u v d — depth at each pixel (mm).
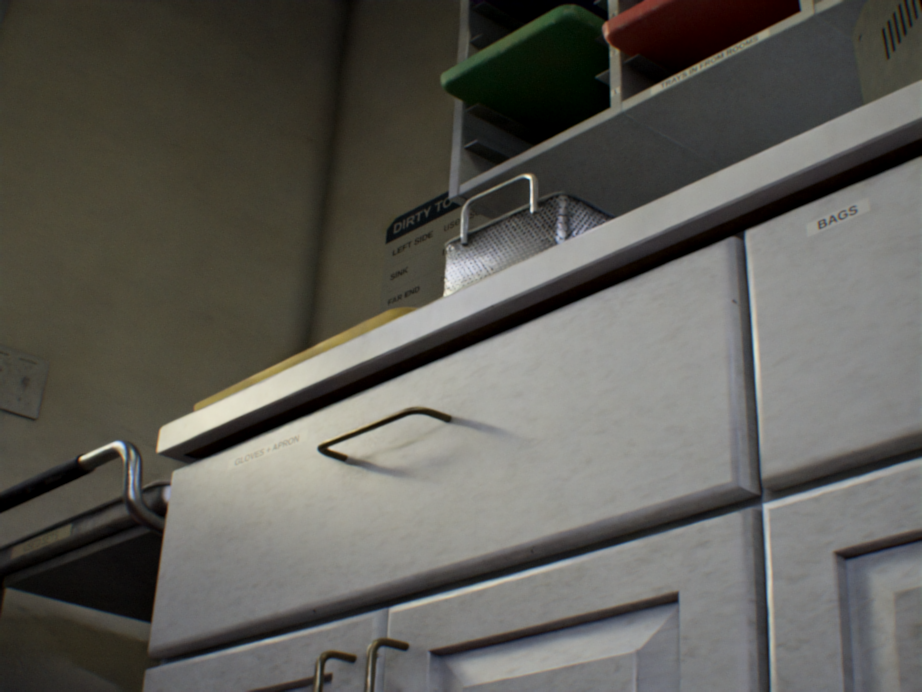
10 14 2560
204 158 2727
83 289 2441
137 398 2427
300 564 1310
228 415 1475
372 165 2809
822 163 1031
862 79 1320
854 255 994
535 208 1282
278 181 2825
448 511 1193
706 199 1101
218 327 2595
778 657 903
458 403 1241
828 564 906
